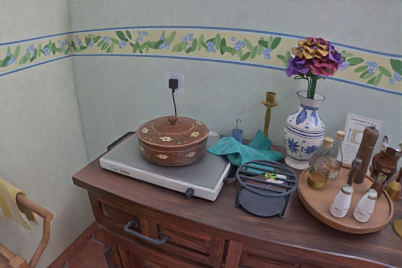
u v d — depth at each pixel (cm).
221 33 82.6
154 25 90.9
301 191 57.9
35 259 56.7
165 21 88.5
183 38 88.8
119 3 92.0
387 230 49.4
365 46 64.1
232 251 58.5
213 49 86.4
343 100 74.9
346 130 73.7
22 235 101.5
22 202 63.7
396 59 61.4
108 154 73.8
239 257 58.6
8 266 52.8
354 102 73.3
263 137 82.4
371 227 44.6
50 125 111.5
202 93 95.7
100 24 99.9
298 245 48.7
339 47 68.1
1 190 67.4
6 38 78.5
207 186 61.2
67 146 125.2
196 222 56.6
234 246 57.4
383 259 42.4
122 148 77.3
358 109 73.6
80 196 141.0
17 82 88.4
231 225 55.2
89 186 68.3
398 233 47.9
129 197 63.4
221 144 78.9
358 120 70.9
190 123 74.8
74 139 129.3
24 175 100.4
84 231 147.7
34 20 87.6
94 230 156.6
